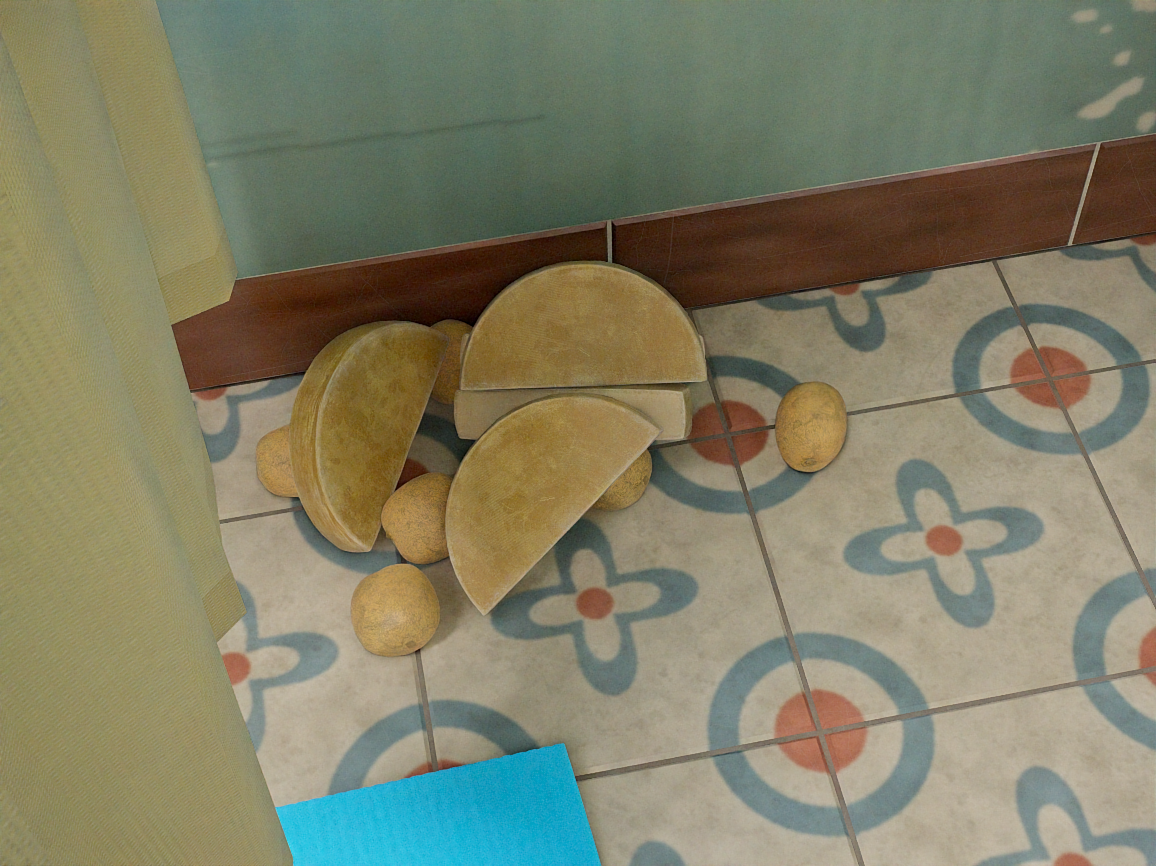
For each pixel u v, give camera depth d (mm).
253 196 918
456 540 903
